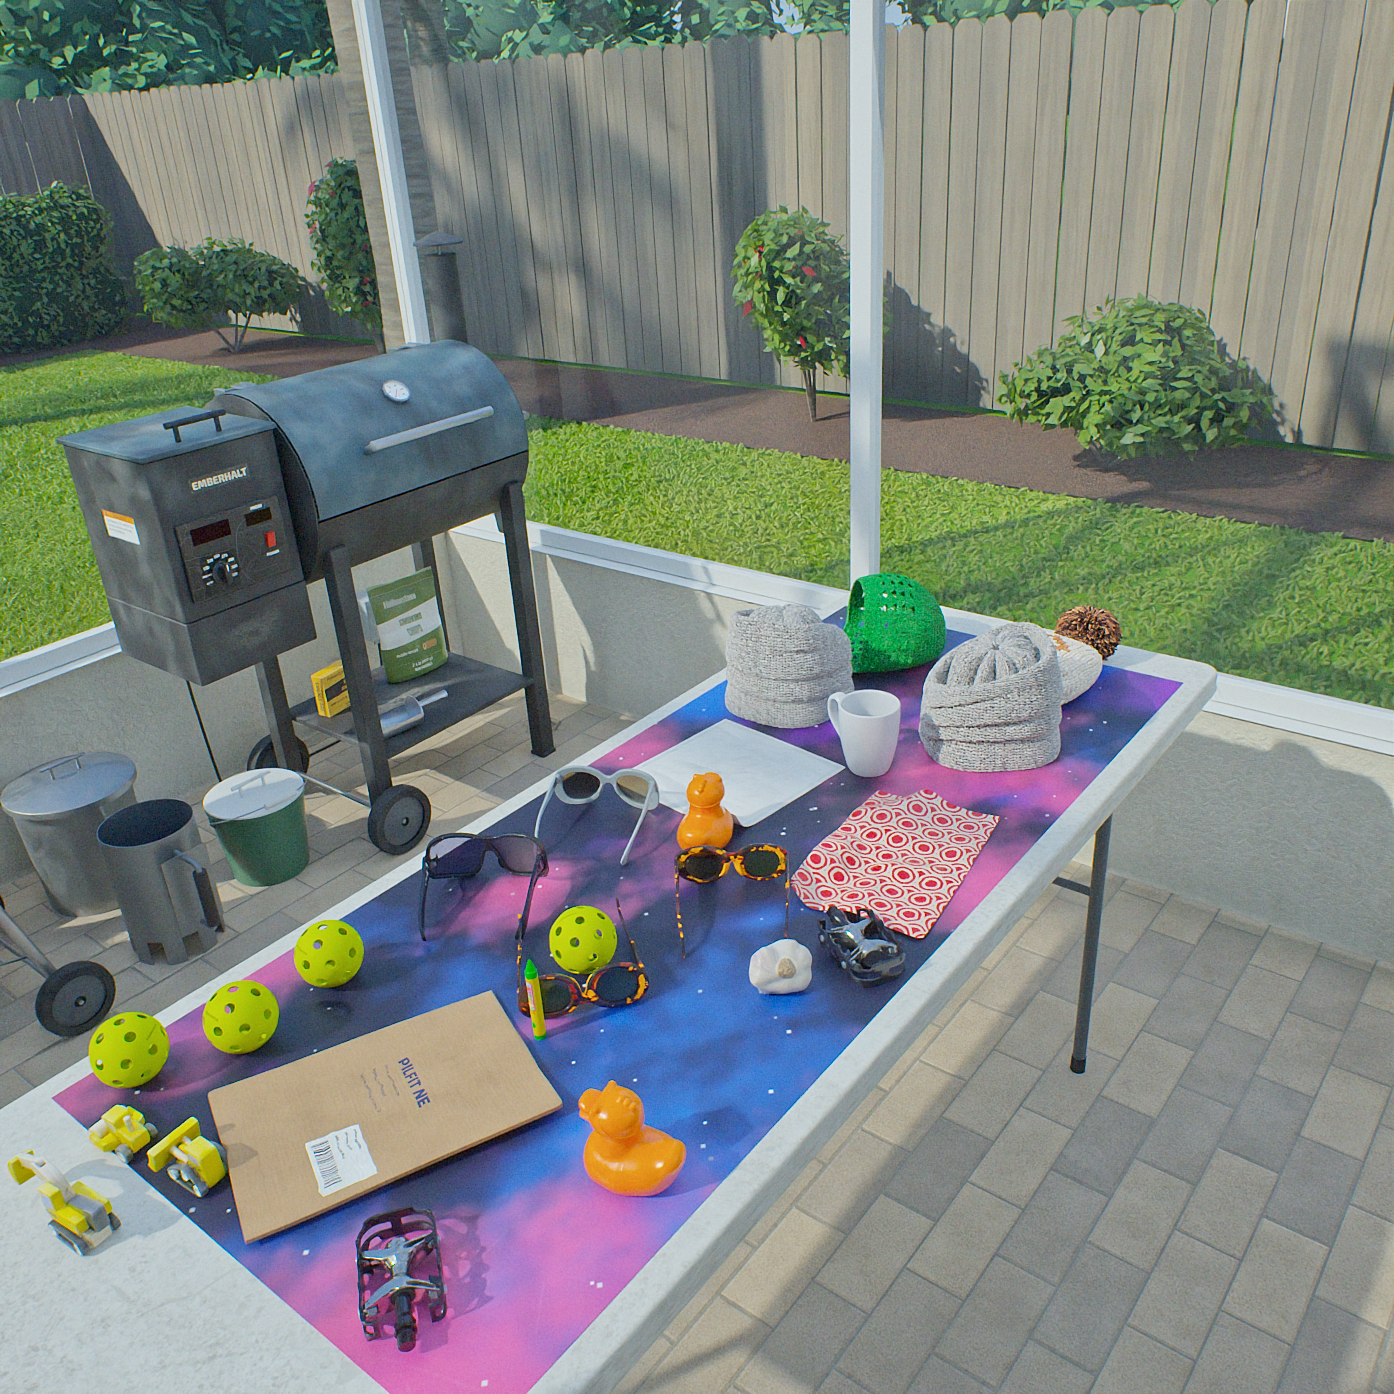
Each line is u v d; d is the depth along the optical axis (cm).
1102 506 490.3
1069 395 494.2
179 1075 126.1
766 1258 189.3
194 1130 116.0
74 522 555.2
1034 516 486.4
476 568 372.2
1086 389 492.4
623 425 652.2
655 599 329.5
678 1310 102.6
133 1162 116.0
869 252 254.7
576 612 351.5
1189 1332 174.4
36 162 1014.5
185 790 326.0
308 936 134.4
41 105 1007.4
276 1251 106.1
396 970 139.4
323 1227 108.1
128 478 239.1
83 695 297.9
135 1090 124.5
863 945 134.5
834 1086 119.8
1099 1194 196.4
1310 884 245.3
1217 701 246.5
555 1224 106.9
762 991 130.8
